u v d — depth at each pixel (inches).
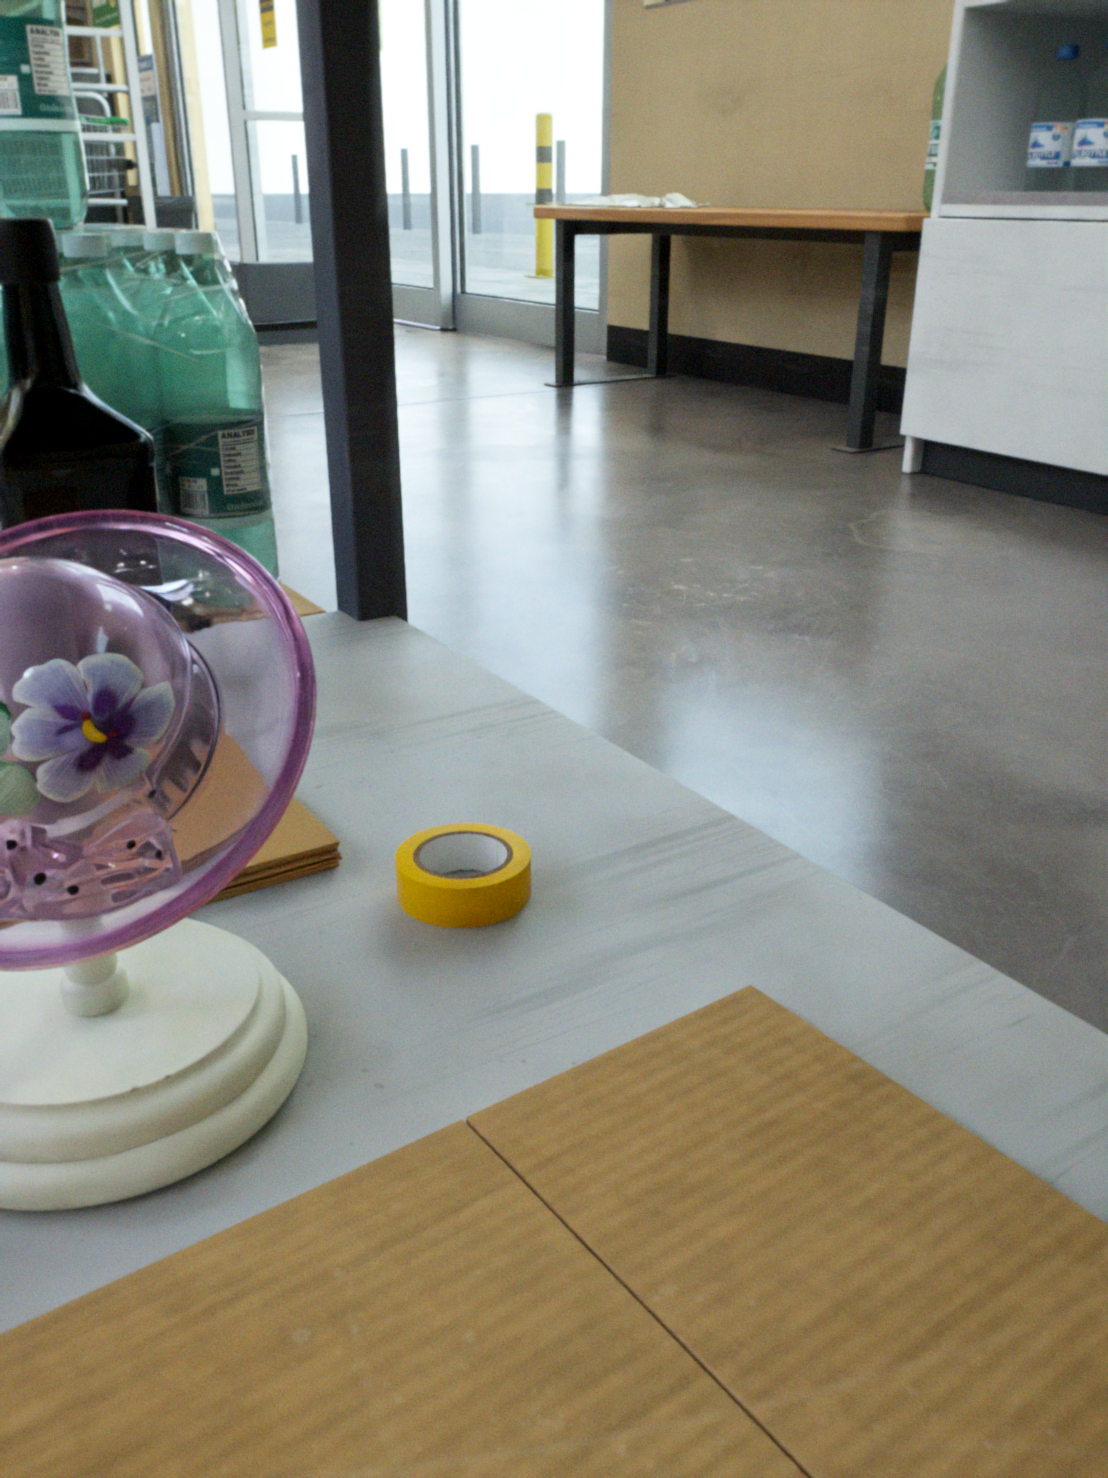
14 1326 13.50
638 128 141.96
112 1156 14.90
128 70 228.74
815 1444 11.91
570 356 135.80
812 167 121.72
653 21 136.07
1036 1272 13.79
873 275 97.32
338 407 33.34
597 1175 15.15
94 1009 16.33
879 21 111.55
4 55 44.12
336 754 27.12
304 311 171.09
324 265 32.15
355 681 31.12
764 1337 13.01
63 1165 14.76
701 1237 14.25
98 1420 12.14
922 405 91.16
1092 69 90.54
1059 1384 12.50
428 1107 16.72
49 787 13.73
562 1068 17.46
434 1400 12.34
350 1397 12.37
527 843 21.86
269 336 169.67
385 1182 15.04
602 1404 12.30
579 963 19.82
